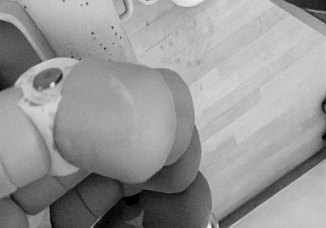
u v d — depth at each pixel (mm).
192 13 1108
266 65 1346
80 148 52
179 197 93
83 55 162
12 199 71
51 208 89
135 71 51
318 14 476
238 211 1792
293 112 1559
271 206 1731
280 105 1501
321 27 478
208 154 1498
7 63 149
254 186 1758
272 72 1378
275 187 1782
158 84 52
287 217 1655
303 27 1312
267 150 1638
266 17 1224
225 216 1807
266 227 1672
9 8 126
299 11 518
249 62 1306
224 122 1429
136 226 102
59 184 75
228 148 1526
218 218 1792
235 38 1223
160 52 1141
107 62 55
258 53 1299
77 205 90
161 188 87
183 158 83
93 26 157
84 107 50
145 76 51
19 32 144
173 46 1147
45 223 88
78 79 52
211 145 1475
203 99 1320
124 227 101
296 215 1641
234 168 1618
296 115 1578
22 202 72
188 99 71
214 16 1144
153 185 88
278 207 1710
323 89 1551
